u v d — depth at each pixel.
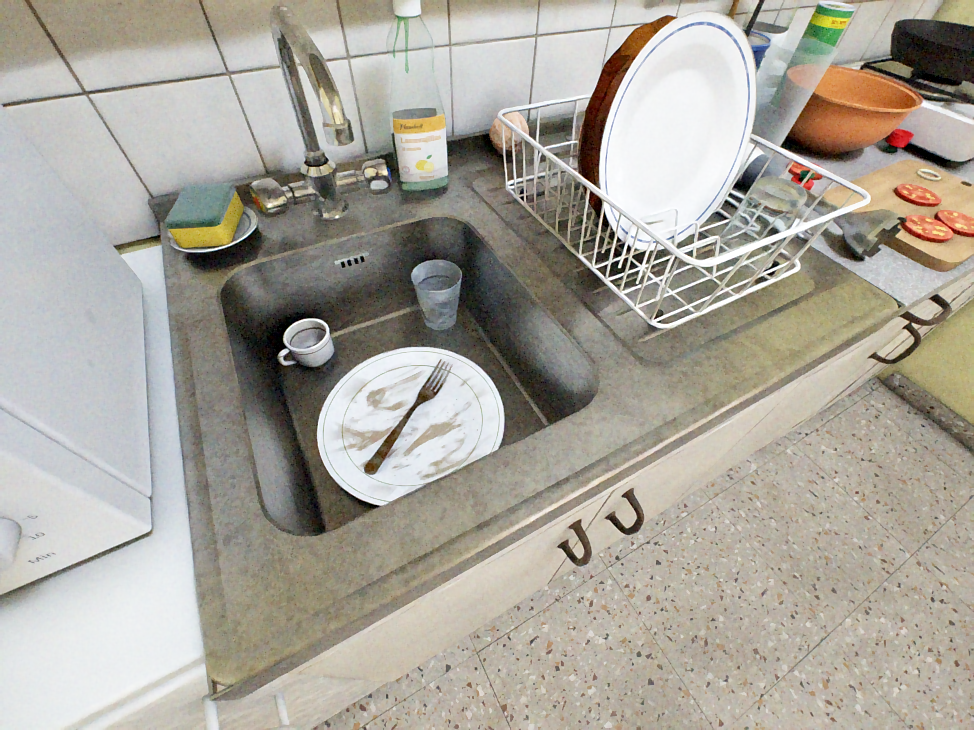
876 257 0.572
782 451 1.358
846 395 1.509
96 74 0.453
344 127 0.336
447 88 0.646
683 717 0.928
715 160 0.518
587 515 0.566
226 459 0.356
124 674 0.277
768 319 0.488
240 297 0.527
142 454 0.348
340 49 0.545
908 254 0.573
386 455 0.510
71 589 0.308
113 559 0.322
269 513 0.334
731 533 1.187
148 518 0.321
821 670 0.989
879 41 1.080
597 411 0.400
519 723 0.913
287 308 0.585
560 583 1.092
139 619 0.298
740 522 1.208
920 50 0.745
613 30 0.708
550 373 0.520
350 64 0.563
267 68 0.523
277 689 0.453
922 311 0.814
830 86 0.804
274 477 0.389
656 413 0.400
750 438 0.896
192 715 0.366
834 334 0.474
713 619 1.051
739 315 0.499
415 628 0.541
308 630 0.280
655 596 1.080
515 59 0.664
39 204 0.342
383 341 0.648
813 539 1.183
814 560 1.147
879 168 0.745
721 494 1.259
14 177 0.322
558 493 0.346
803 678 0.978
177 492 0.356
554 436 0.381
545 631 1.024
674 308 0.503
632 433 0.386
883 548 1.173
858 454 1.359
